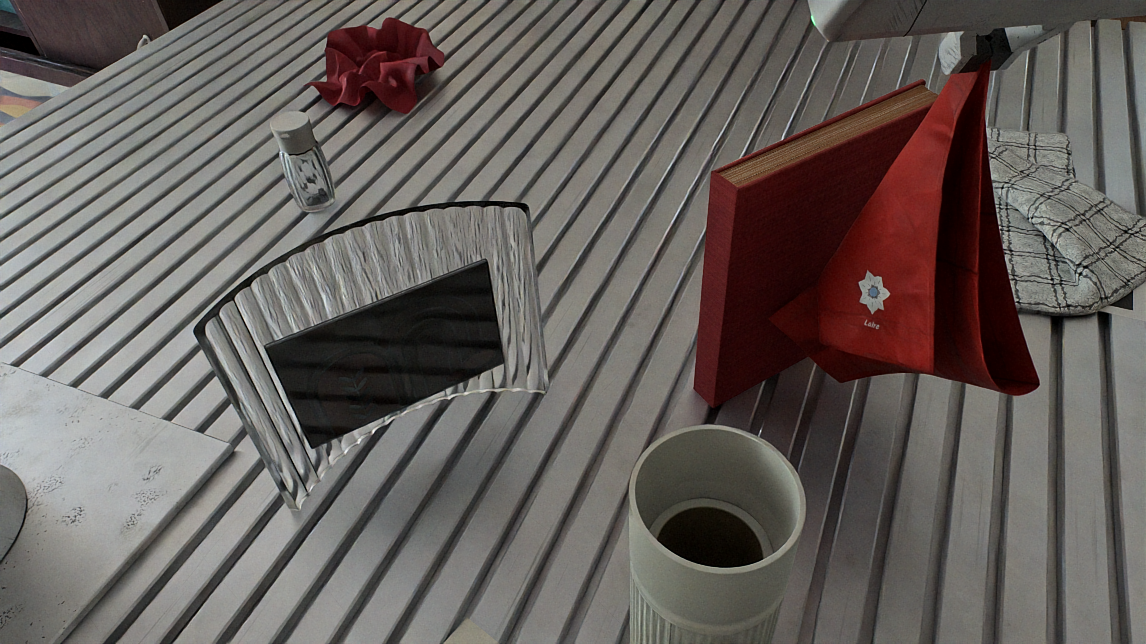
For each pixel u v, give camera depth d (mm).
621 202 853
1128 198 791
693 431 393
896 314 484
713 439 398
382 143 953
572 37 1139
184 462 608
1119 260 719
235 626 531
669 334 691
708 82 1005
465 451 612
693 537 443
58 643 518
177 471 603
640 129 934
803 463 588
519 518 581
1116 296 687
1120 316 678
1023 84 957
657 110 963
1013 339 475
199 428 646
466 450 613
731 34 1097
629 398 657
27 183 915
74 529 571
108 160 943
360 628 516
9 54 2093
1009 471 575
